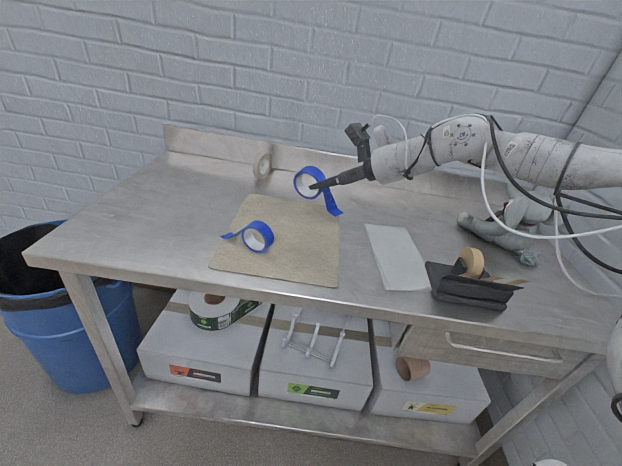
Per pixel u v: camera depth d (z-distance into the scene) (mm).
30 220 1510
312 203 995
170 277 654
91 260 654
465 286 691
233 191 988
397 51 1002
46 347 1037
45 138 1258
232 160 1175
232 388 1137
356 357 1158
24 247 1108
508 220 834
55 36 1044
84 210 791
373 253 826
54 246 671
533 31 948
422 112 1104
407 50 999
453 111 1095
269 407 1144
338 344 1136
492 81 1033
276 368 1074
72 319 1001
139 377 1162
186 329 1147
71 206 1445
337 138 1178
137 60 1069
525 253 888
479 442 1122
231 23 989
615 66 963
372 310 670
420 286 737
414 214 1046
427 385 1108
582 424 884
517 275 843
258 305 1281
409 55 1006
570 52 972
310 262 752
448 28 958
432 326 687
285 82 1078
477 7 924
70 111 1188
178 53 1048
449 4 924
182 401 1116
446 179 1161
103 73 1101
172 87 1112
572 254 1008
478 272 708
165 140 1148
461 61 1006
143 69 1084
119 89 1129
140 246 712
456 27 955
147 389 1131
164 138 1143
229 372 1077
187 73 1082
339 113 1125
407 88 1063
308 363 1108
